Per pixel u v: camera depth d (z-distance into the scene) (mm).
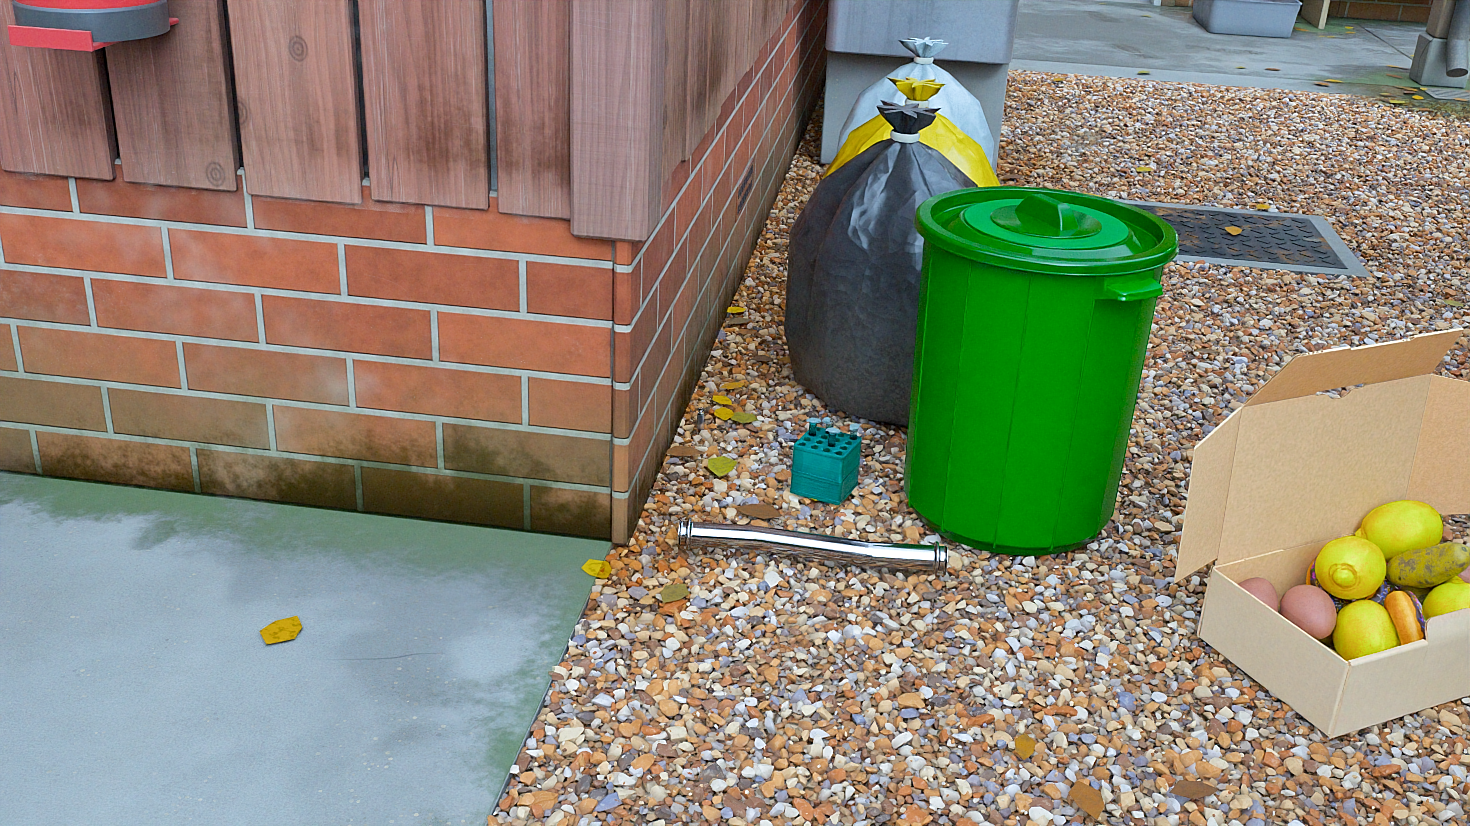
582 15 1529
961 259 1702
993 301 1689
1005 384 1722
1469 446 1728
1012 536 1806
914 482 1883
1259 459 1610
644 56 1538
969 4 3261
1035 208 1771
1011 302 1678
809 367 2213
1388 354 1595
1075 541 1828
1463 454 1732
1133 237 1745
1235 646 1623
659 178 1668
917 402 1842
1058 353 1694
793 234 2195
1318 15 5966
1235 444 1585
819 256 2103
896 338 2073
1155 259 1668
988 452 1768
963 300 1716
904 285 2040
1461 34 4754
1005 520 1798
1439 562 1605
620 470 1764
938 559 1751
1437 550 1613
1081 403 1729
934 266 1754
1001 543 1813
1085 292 1661
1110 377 1731
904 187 2068
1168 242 1718
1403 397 1680
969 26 3281
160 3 1508
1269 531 1661
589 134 1582
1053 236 1714
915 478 1879
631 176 1595
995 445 1760
